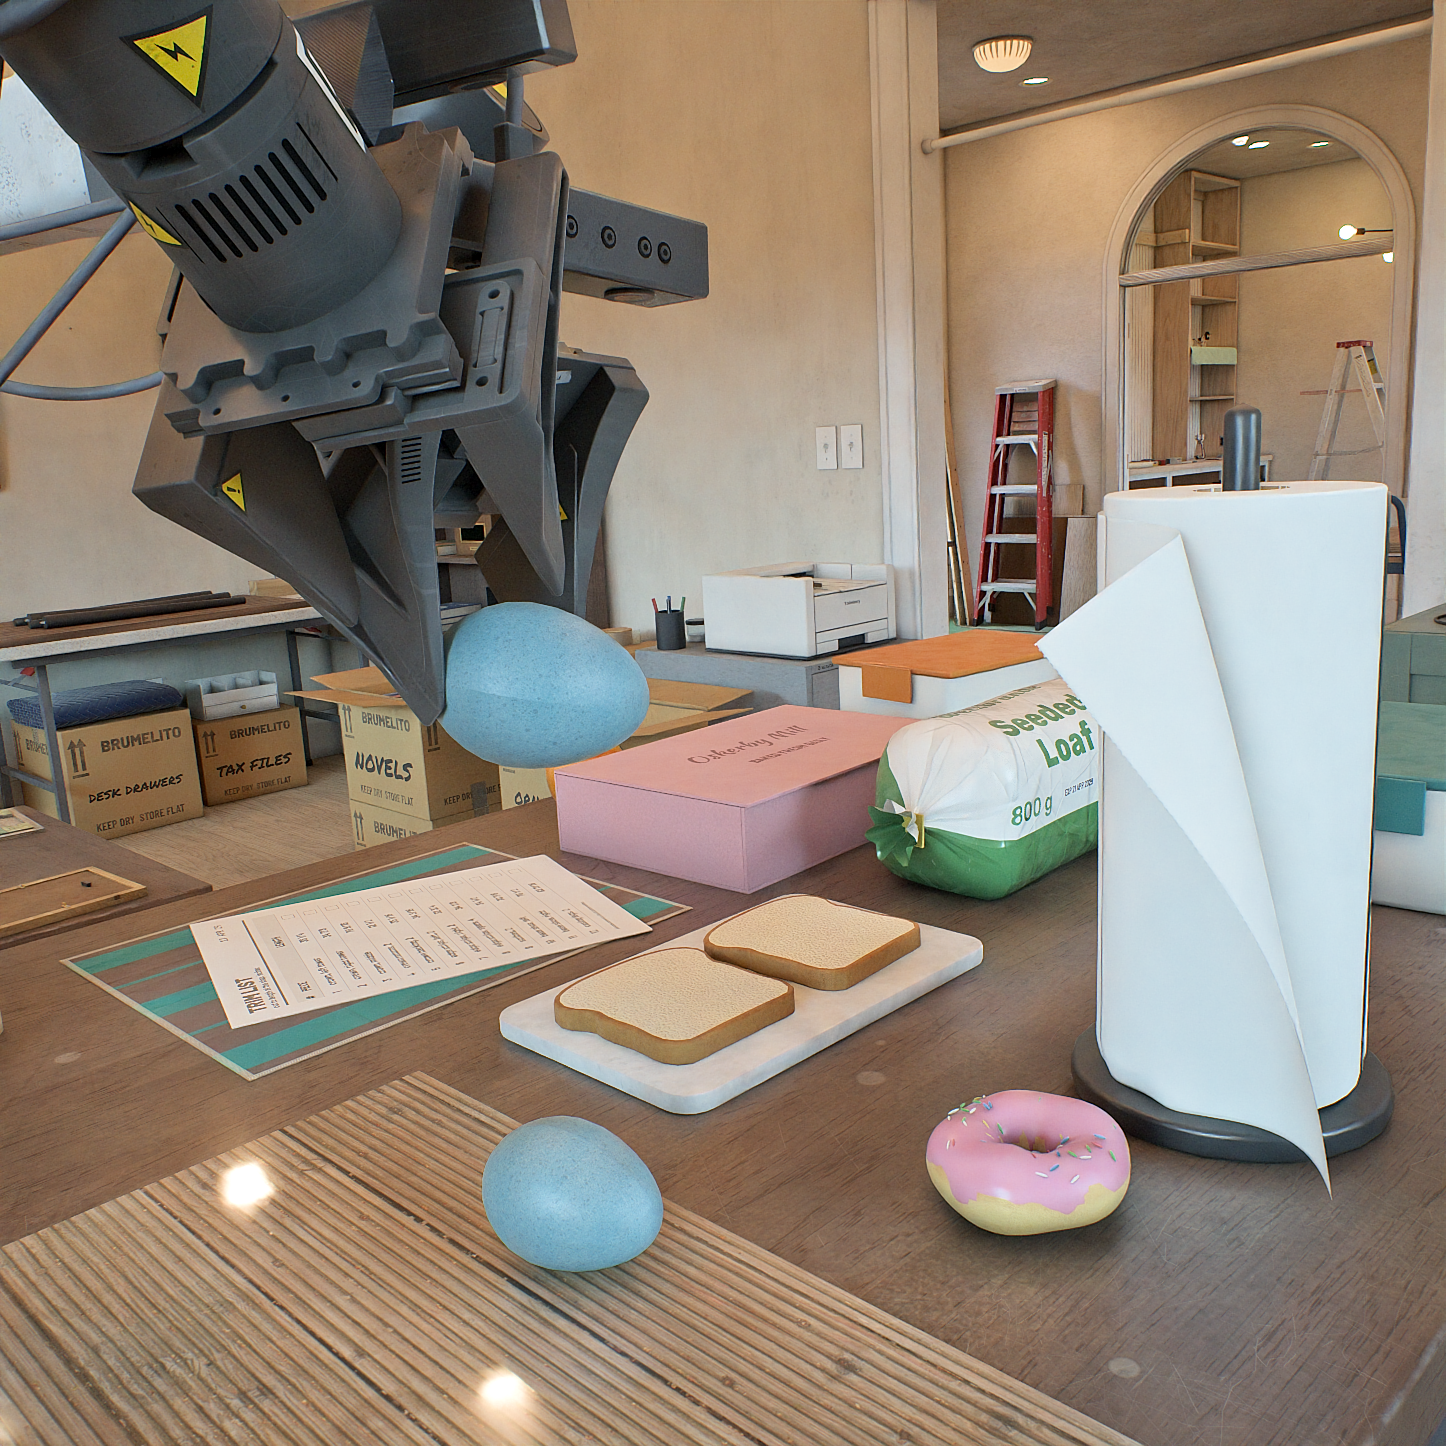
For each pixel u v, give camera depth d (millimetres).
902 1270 535
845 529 3695
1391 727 1000
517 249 365
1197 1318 497
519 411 333
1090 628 533
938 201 3421
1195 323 11224
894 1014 772
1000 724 956
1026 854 940
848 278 3531
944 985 809
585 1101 689
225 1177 633
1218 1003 595
